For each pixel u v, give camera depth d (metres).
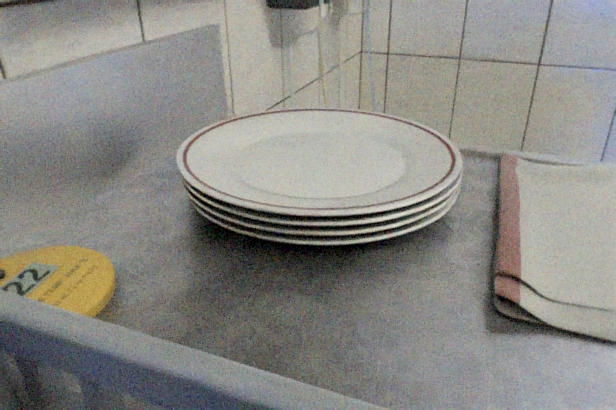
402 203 0.447
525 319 0.389
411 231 0.471
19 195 0.487
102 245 0.491
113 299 0.417
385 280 0.438
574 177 0.590
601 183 0.580
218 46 0.757
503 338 0.374
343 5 1.282
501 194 0.530
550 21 1.268
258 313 0.400
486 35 1.338
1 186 0.468
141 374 0.159
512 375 0.342
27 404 0.199
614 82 1.273
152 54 0.626
